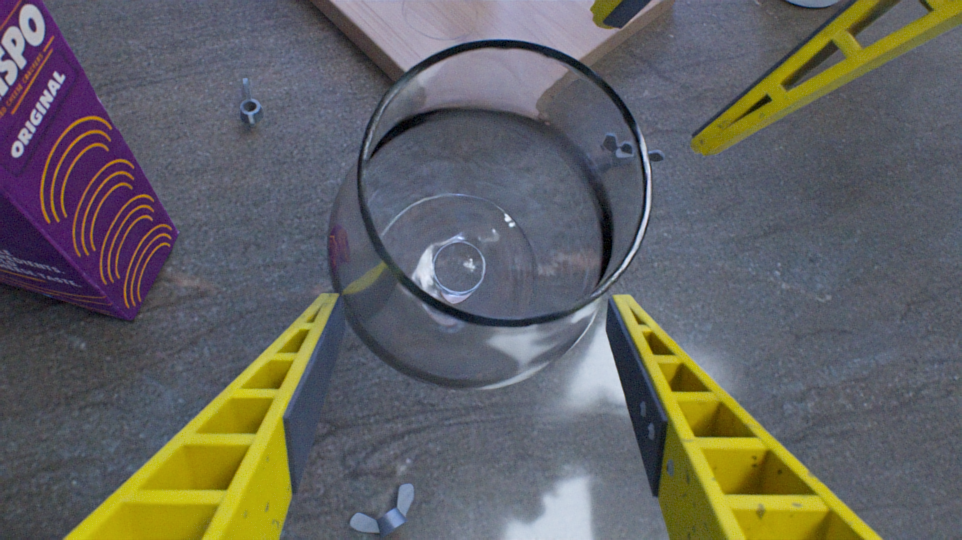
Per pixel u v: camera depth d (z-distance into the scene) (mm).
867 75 555
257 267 437
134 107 476
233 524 93
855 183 509
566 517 393
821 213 495
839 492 414
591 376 429
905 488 419
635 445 414
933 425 437
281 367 134
